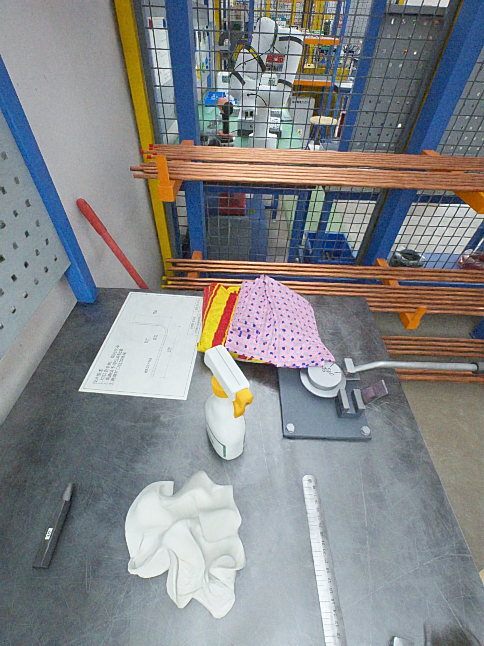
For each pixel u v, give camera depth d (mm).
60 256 617
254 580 386
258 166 846
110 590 375
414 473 484
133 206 1163
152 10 1140
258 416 545
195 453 495
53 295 684
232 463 486
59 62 675
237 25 5412
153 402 558
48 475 465
